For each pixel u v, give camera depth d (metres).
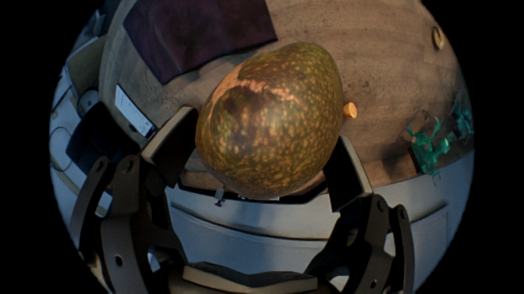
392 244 0.118
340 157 0.058
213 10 0.093
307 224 0.259
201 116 0.052
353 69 0.131
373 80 0.130
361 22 0.077
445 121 0.083
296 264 0.192
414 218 0.121
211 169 0.054
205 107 0.052
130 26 0.083
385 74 0.114
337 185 0.055
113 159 0.347
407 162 0.197
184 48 0.137
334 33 0.103
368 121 0.185
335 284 0.125
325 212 0.260
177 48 0.132
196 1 0.083
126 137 0.451
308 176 0.050
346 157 0.053
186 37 0.127
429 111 0.105
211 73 0.178
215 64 0.166
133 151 0.448
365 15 0.067
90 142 0.221
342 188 0.051
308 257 0.194
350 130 0.211
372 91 0.143
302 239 0.239
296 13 0.096
